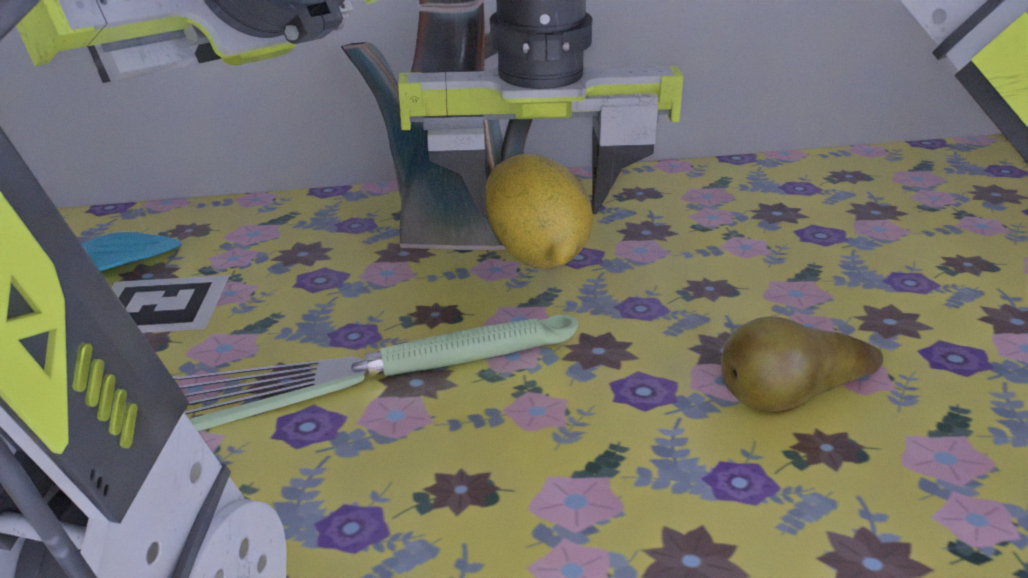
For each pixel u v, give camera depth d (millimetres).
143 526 256
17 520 271
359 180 1056
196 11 418
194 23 423
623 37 1029
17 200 199
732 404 647
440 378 689
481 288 817
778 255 856
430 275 843
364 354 724
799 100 1087
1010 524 532
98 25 388
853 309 761
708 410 642
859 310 760
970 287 789
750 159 1088
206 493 282
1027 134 386
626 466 590
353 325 765
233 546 290
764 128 1096
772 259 849
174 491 267
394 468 596
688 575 505
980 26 390
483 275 840
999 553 512
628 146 655
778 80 1073
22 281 201
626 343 725
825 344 620
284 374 702
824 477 574
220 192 1040
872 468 581
